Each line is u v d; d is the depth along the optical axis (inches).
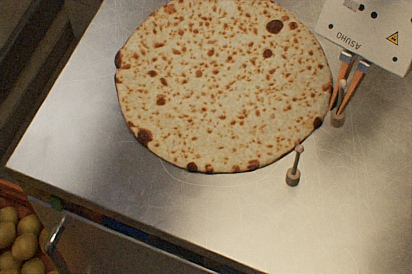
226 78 45.86
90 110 45.27
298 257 41.07
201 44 46.96
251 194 42.75
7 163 43.74
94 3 81.66
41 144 44.27
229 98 45.21
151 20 47.78
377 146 44.04
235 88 45.56
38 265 68.90
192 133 44.17
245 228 41.84
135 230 44.78
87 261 56.59
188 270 47.08
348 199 42.57
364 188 42.86
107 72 46.46
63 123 44.88
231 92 45.43
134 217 42.18
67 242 53.95
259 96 45.29
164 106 45.00
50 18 80.74
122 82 45.67
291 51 46.73
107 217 44.93
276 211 42.28
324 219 42.04
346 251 41.20
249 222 42.00
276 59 46.47
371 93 45.65
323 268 40.78
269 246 41.36
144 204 42.53
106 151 44.03
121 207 42.46
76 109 45.30
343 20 36.32
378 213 42.18
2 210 71.22
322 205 42.42
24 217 71.19
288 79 45.78
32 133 44.60
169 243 44.30
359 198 42.59
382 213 42.18
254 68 46.14
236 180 43.14
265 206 42.42
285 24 47.50
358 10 35.77
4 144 82.48
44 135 44.53
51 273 68.50
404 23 34.87
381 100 45.42
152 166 43.58
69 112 45.22
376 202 42.47
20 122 84.32
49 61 85.86
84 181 43.19
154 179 43.21
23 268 68.72
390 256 41.06
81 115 45.12
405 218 42.03
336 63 46.62
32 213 73.29
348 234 41.64
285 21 47.65
